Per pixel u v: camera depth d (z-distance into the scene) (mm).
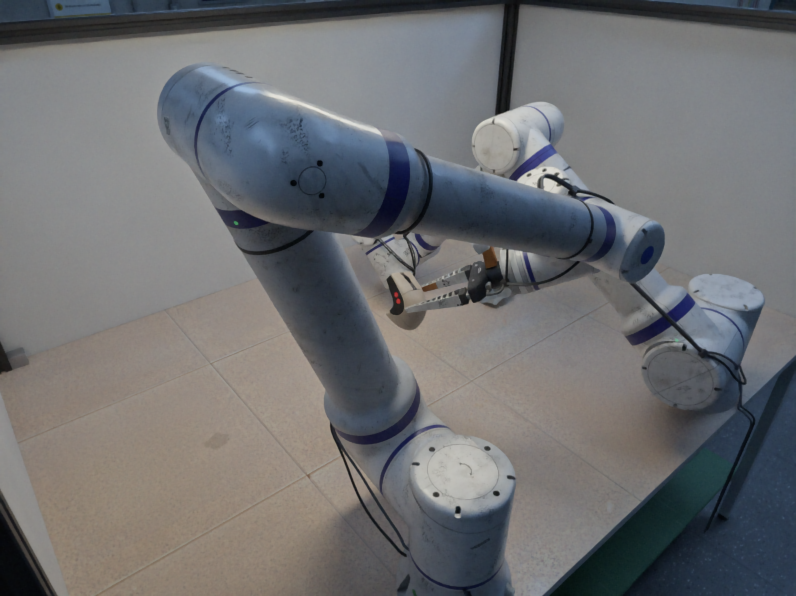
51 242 1469
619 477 1206
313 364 831
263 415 1360
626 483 1193
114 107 1433
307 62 1712
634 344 1225
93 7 4392
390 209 558
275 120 485
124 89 1431
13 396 1412
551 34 2045
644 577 1916
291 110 495
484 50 2140
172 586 998
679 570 1937
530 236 722
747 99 1629
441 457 877
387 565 1034
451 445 898
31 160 1367
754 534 2056
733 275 1826
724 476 1989
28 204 1401
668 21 1725
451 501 808
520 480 1199
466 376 1485
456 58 2070
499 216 670
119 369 1504
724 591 1874
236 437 1300
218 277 1820
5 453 934
